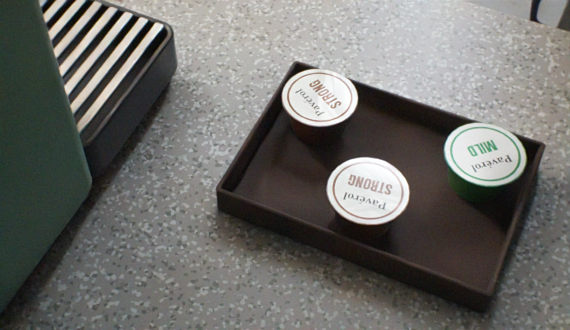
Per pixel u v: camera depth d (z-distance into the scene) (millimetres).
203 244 501
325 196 517
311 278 488
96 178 527
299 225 487
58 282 485
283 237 504
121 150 540
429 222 507
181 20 609
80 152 474
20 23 378
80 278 487
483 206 514
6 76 382
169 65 552
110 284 485
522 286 487
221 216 512
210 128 552
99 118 540
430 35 603
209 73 580
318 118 516
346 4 620
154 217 511
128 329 469
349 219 474
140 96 528
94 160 504
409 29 606
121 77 516
